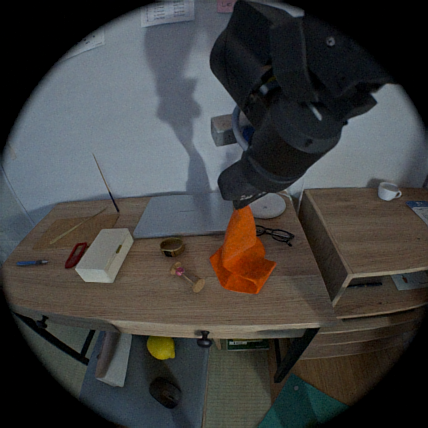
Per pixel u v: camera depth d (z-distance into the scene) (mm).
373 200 653
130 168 729
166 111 600
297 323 368
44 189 800
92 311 417
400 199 646
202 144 663
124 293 451
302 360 890
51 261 548
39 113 592
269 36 107
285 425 676
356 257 475
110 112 602
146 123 624
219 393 816
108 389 511
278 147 139
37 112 589
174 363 571
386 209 609
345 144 633
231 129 211
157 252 547
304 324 366
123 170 735
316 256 636
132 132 644
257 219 624
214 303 417
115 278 487
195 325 385
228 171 222
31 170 740
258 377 855
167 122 621
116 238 527
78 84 543
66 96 564
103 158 705
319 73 89
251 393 805
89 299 442
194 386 519
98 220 686
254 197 287
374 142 618
